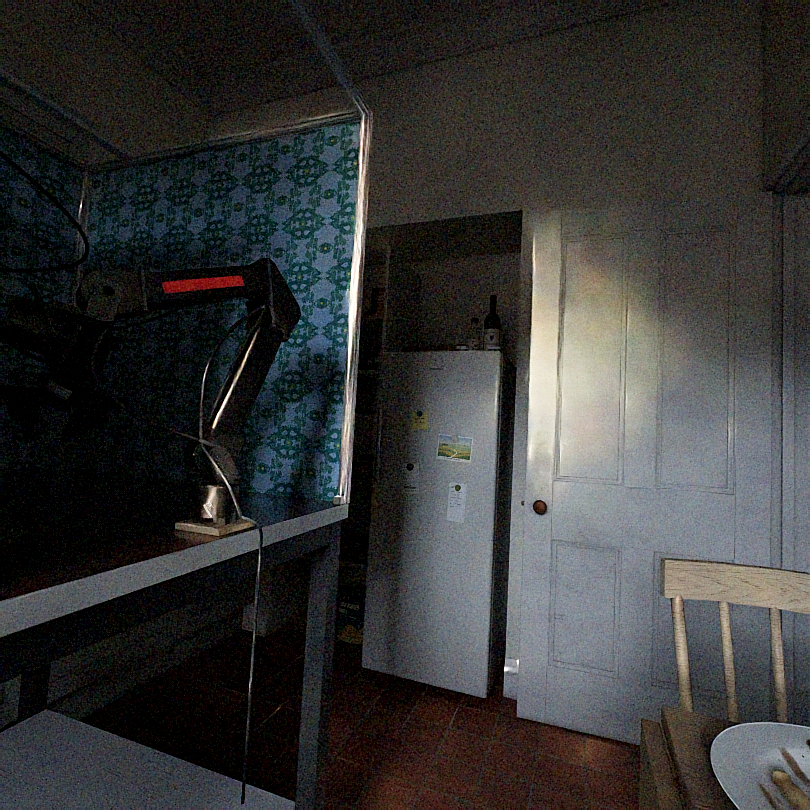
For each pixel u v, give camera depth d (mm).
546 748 1612
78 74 2062
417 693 1912
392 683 1975
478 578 1847
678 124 1865
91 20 2109
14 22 1828
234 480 720
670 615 1651
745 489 1600
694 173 1831
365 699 1847
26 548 575
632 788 1447
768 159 1695
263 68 2496
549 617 1764
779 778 440
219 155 1267
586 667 1717
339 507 1017
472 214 2144
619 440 1740
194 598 641
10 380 1257
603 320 1792
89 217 1425
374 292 2735
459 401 1929
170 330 1279
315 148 1162
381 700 1848
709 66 1841
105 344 622
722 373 1657
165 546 617
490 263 2589
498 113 2136
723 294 1675
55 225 1354
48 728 1234
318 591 1005
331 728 1658
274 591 2401
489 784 1432
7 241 1241
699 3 1872
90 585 490
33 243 1300
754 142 1767
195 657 2104
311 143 1168
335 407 1089
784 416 1604
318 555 1011
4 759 1116
